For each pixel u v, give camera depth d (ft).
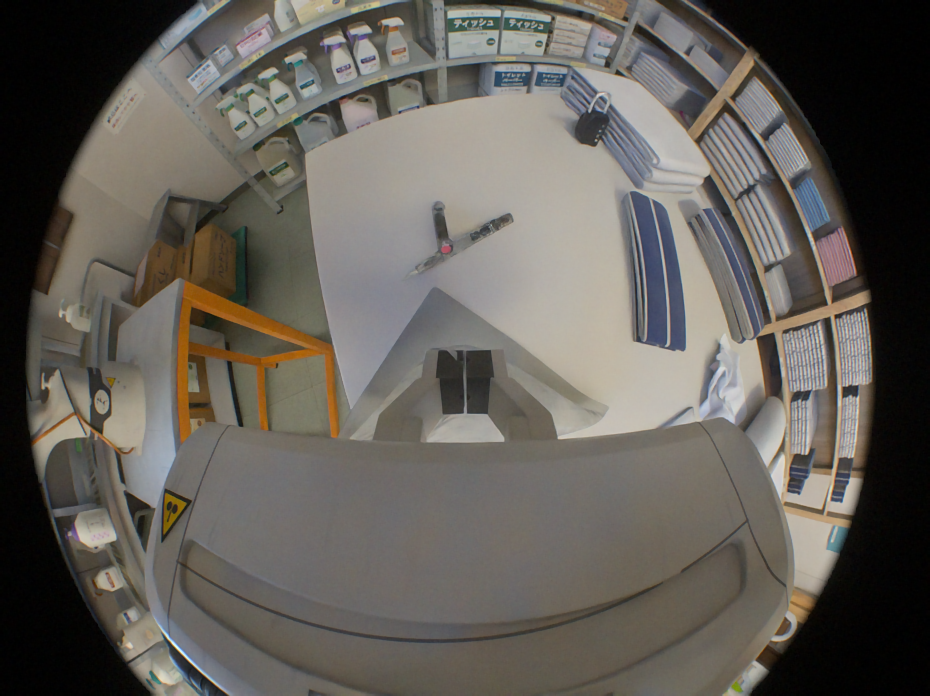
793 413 1.486
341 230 0.860
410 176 0.874
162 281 2.237
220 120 2.029
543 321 0.815
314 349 2.778
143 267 1.994
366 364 0.815
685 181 0.736
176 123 1.334
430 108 0.914
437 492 0.170
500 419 0.303
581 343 0.806
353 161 0.891
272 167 2.888
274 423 3.434
